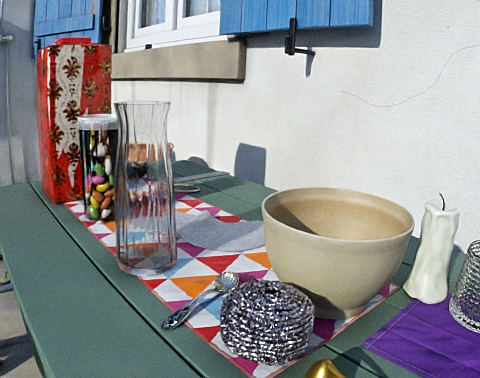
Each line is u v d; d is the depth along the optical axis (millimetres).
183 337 342
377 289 350
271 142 1130
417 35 738
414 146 795
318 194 466
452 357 308
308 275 339
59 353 297
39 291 389
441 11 683
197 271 468
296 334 300
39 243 509
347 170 943
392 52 793
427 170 780
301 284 351
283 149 1098
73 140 664
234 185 861
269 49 1075
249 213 686
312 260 331
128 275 447
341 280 330
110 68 680
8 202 667
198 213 671
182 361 309
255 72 1133
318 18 833
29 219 593
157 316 371
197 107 1389
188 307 377
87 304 378
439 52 709
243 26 1028
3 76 1923
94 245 520
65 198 680
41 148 693
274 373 299
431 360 307
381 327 365
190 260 496
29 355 1005
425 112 761
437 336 342
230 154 1284
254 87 1147
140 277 444
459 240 742
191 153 1464
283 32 1024
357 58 865
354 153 919
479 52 642
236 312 301
